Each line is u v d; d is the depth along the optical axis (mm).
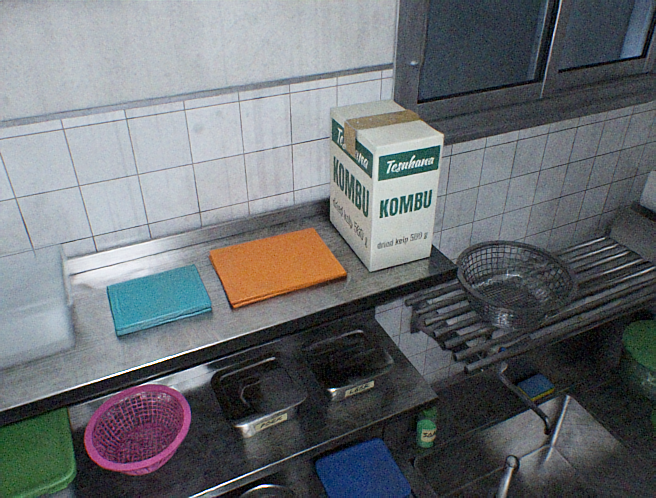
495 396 1878
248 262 1030
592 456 1855
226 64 969
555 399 1882
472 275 1454
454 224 1417
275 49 994
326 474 1524
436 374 1714
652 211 1589
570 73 1428
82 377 814
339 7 1007
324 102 1085
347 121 975
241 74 990
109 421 1116
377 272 1023
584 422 1852
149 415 1163
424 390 1241
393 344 1362
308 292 976
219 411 1195
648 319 2091
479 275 1565
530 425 1897
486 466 1906
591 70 1456
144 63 911
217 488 1051
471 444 1781
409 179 946
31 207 943
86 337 884
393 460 1555
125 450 1116
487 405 1849
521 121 1339
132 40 886
